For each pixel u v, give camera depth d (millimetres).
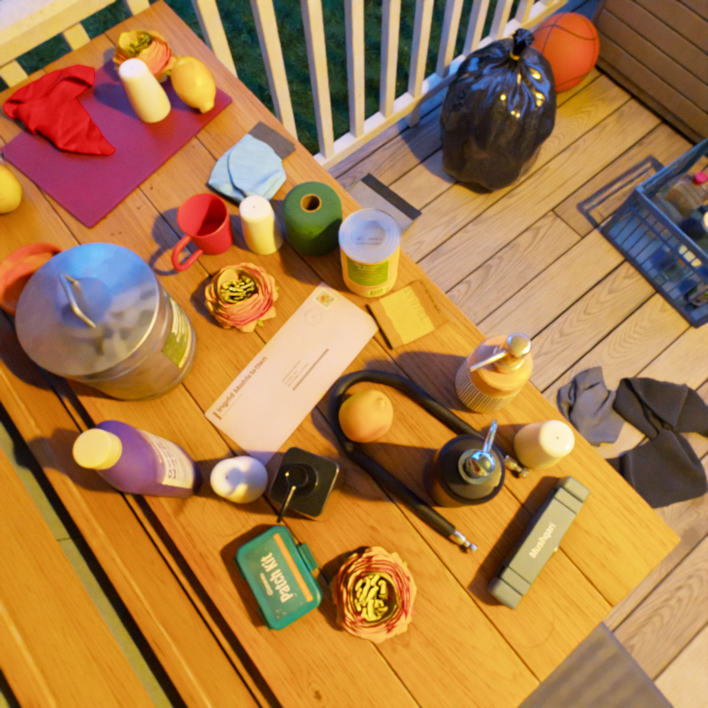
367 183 1761
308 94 1913
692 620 1341
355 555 598
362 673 577
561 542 613
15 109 821
